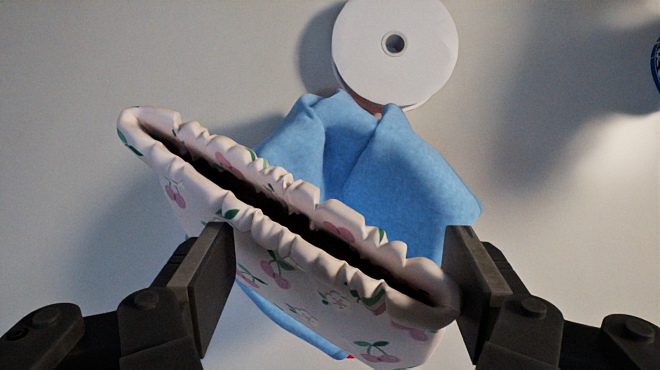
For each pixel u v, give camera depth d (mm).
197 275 103
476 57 508
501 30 511
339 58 463
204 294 107
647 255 495
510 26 512
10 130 488
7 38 495
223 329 477
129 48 498
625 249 495
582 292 490
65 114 491
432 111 502
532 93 506
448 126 501
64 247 479
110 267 479
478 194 495
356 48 465
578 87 508
